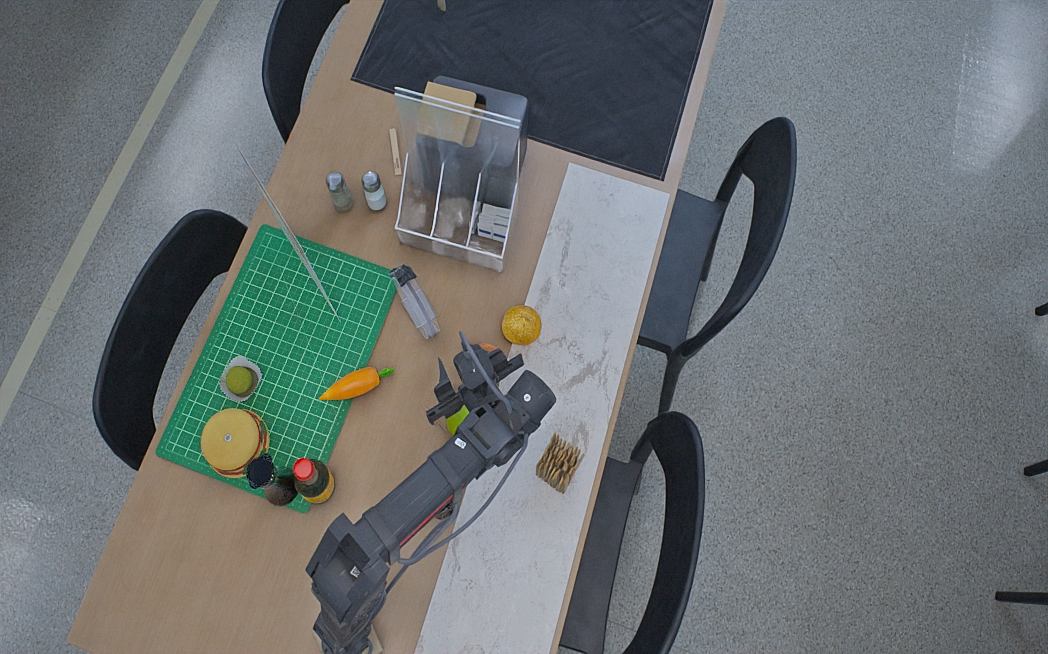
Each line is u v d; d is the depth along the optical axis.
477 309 1.479
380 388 1.427
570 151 1.589
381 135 1.596
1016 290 2.308
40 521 2.064
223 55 2.537
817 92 2.518
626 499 1.648
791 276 2.314
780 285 2.304
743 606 2.019
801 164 2.434
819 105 2.503
